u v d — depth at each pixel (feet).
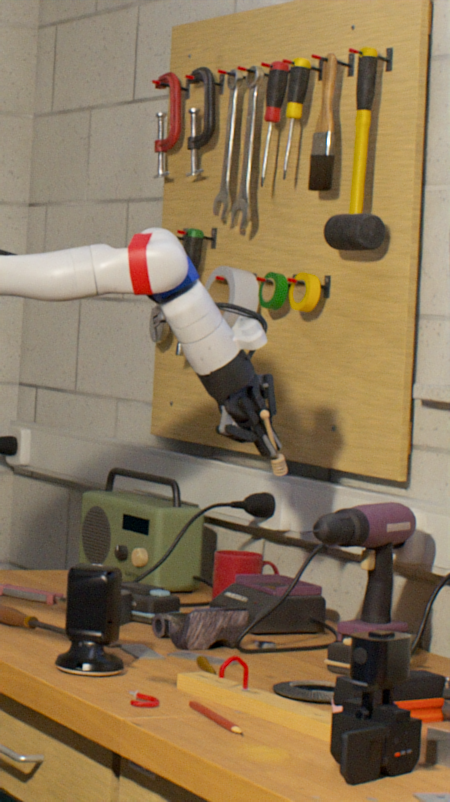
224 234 11.796
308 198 10.957
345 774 6.915
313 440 10.749
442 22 10.095
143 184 13.068
